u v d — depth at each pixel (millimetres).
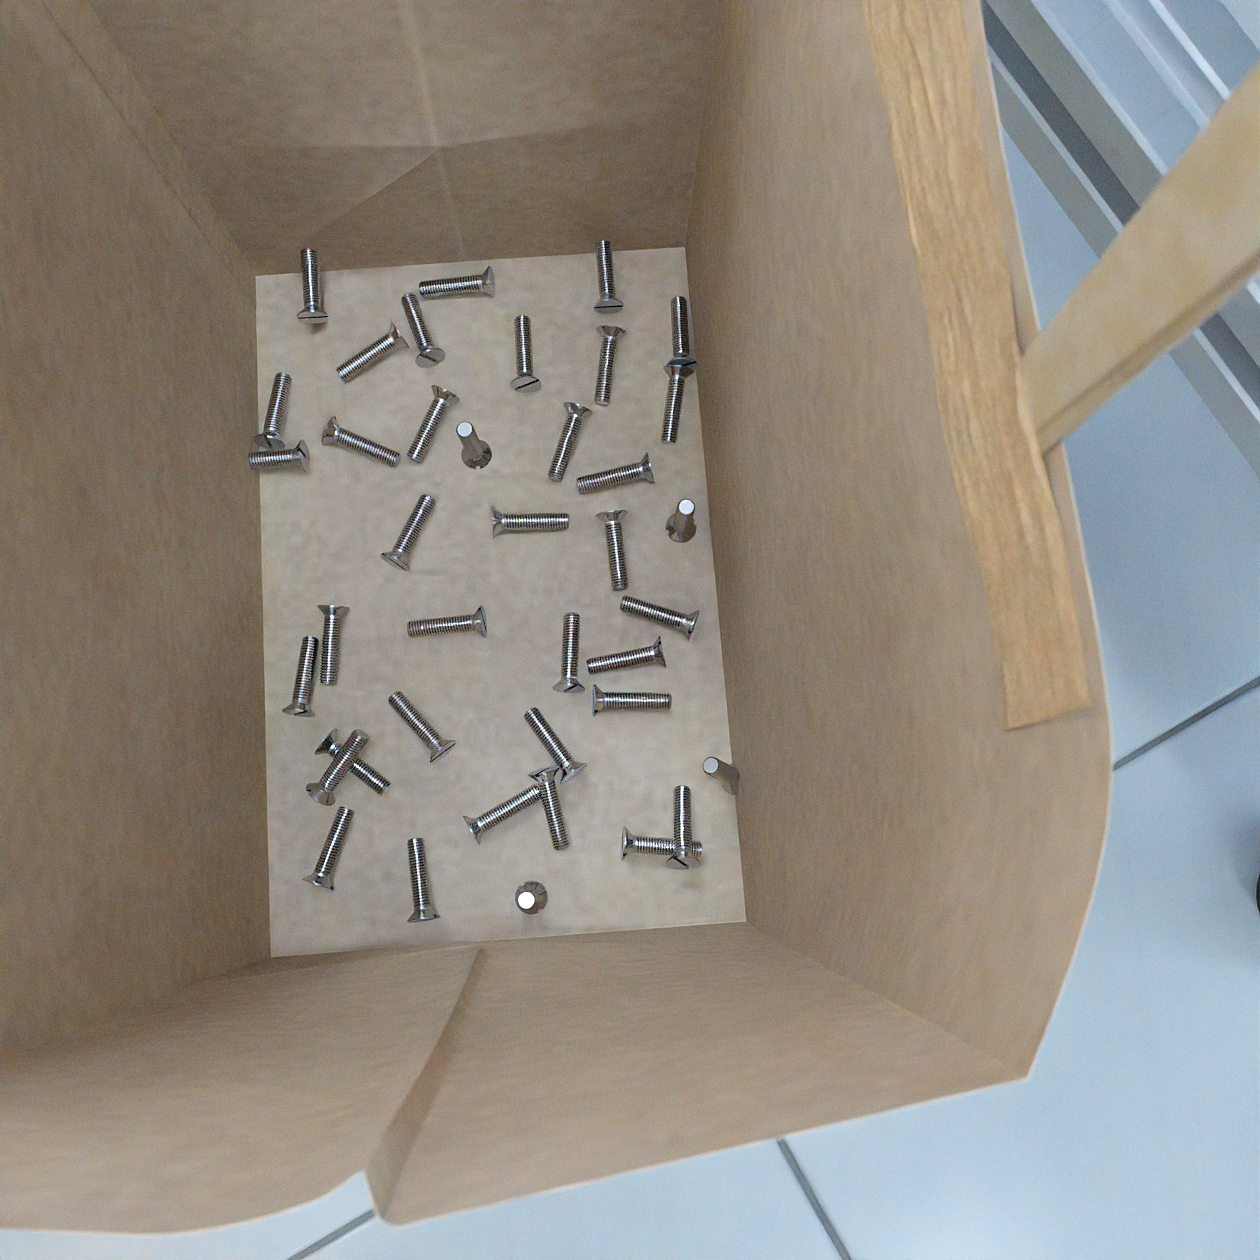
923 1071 186
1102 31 330
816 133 294
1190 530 537
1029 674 208
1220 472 542
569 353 550
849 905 319
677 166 492
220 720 467
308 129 445
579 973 350
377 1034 289
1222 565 534
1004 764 223
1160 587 532
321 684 523
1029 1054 173
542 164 476
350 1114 218
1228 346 345
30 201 344
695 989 307
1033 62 346
